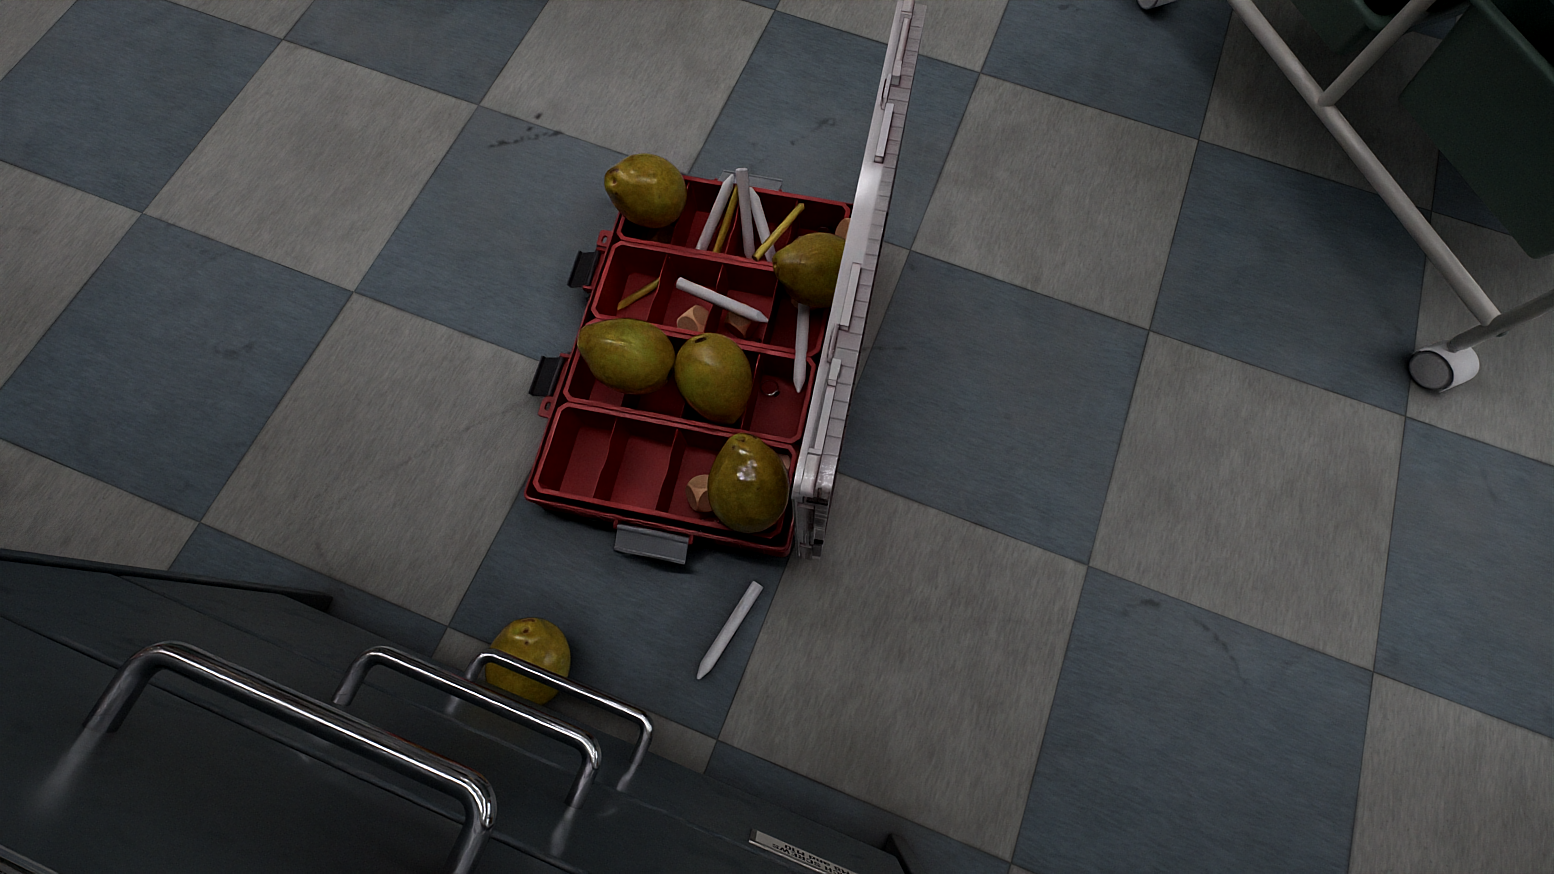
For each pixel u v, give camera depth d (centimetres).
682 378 69.4
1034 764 69.5
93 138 91.0
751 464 64.2
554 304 84.5
